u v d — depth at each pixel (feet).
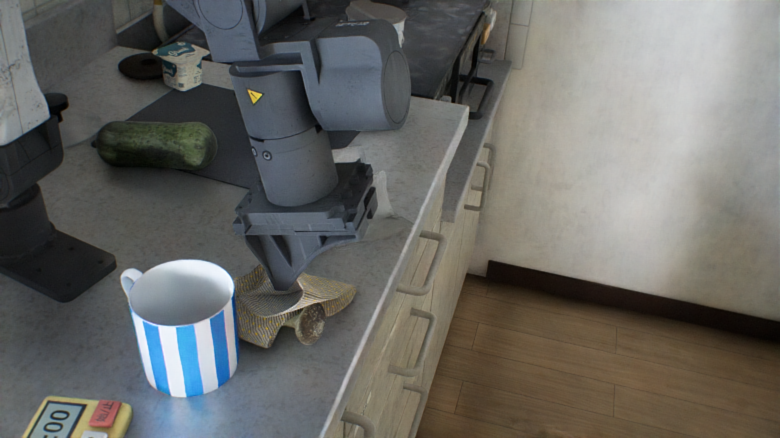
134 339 2.073
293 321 2.093
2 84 1.916
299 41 1.512
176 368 1.838
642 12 5.144
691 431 5.453
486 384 5.738
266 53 1.536
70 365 1.978
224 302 2.011
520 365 5.927
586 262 6.441
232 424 1.848
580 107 5.665
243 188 2.750
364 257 2.444
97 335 2.077
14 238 2.224
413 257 3.176
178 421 1.845
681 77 5.319
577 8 5.255
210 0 1.475
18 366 1.964
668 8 5.080
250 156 2.931
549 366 5.935
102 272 2.269
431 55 3.954
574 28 5.341
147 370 1.895
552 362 5.974
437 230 3.790
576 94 5.615
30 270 2.242
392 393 3.400
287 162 1.693
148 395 1.909
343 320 2.187
